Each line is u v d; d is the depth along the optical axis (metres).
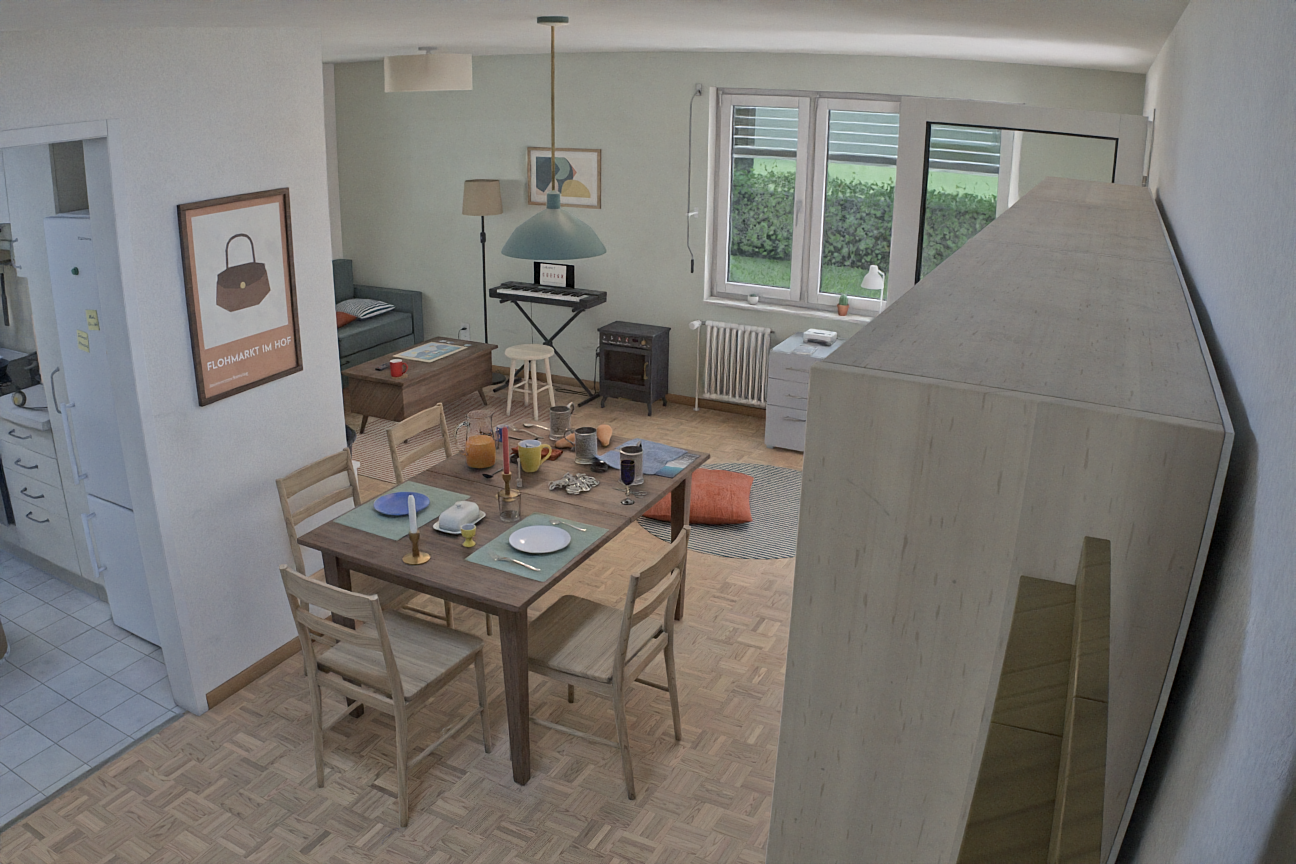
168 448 3.138
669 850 2.857
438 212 7.441
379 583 3.493
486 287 7.440
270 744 3.277
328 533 3.220
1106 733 0.299
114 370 2.999
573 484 3.651
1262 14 0.751
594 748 3.333
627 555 4.740
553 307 7.213
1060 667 0.368
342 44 4.615
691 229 6.522
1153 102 3.445
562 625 3.249
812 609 0.795
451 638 3.155
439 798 3.059
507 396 7.083
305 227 3.544
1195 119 1.424
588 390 6.996
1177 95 1.952
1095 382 0.707
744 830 2.940
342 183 7.806
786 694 0.831
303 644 2.920
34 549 4.228
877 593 0.763
